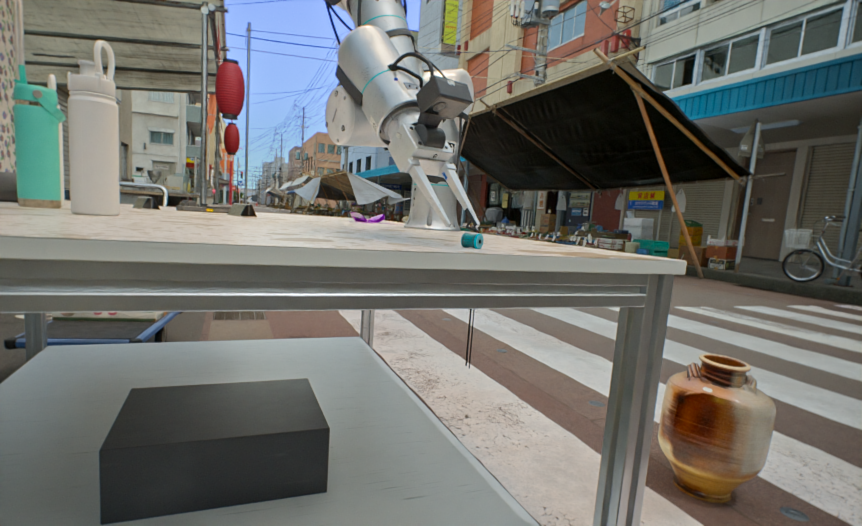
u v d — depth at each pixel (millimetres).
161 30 4341
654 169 9220
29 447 1083
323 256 517
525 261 609
